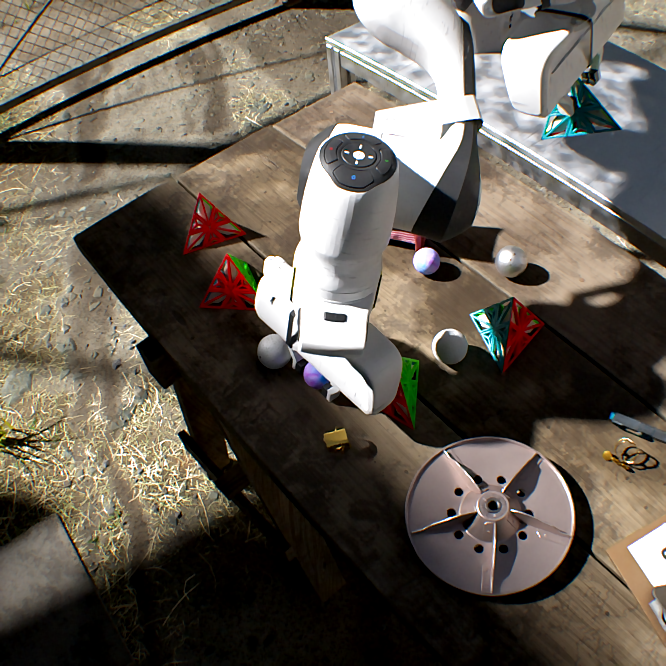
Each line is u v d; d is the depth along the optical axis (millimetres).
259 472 1127
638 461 735
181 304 932
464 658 627
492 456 737
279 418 812
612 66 1189
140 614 1459
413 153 671
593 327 853
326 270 649
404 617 660
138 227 1034
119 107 2678
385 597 674
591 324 856
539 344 844
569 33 594
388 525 721
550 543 671
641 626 624
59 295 2071
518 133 1078
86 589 1493
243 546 1547
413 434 785
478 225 976
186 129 2531
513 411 791
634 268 906
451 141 684
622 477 726
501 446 743
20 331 1996
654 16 2864
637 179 995
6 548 1564
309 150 680
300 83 2654
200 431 1369
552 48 588
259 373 853
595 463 740
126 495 1645
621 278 897
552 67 618
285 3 3083
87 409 1808
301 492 753
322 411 814
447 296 902
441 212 671
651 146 1041
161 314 924
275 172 1082
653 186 984
